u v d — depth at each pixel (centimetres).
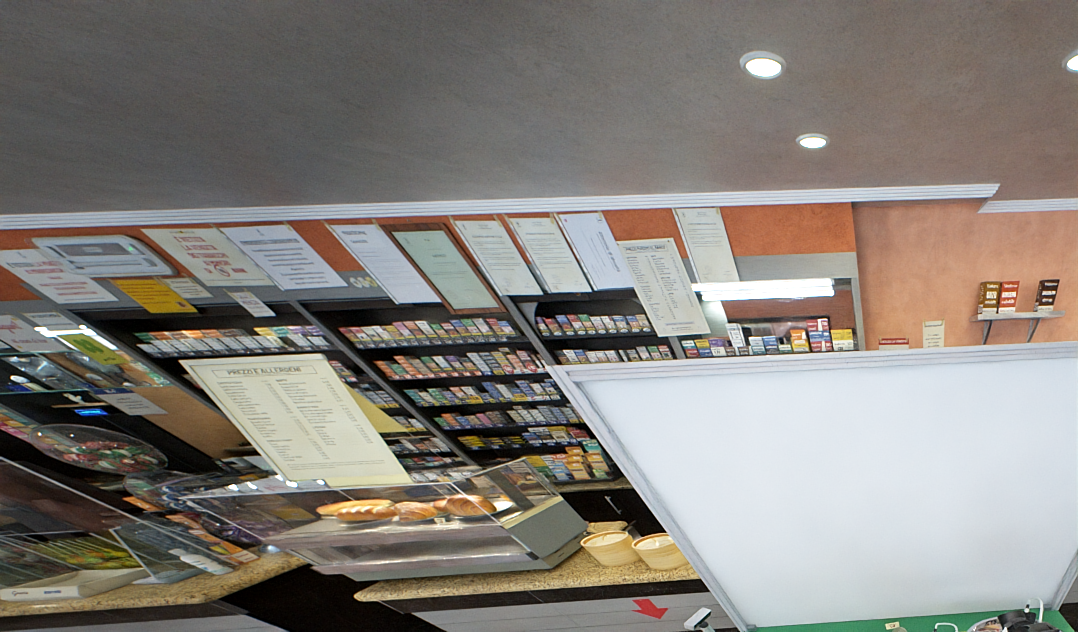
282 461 90.9
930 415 78.1
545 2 75.7
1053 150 143.8
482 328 204.5
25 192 139.0
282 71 89.7
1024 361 71.0
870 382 72.0
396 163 131.4
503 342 209.4
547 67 92.2
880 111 115.3
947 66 98.1
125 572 131.3
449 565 114.5
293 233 168.2
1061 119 123.9
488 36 82.8
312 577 147.6
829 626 136.2
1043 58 96.9
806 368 67.1
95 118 102.4
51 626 126.9
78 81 89.8
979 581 124.9
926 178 162.4
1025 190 180.2
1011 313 218.3
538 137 120.3
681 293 195.1
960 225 200.0
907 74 100.3
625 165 140.0
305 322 210.0
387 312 209.4
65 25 75.8
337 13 76.0
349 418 86.5
